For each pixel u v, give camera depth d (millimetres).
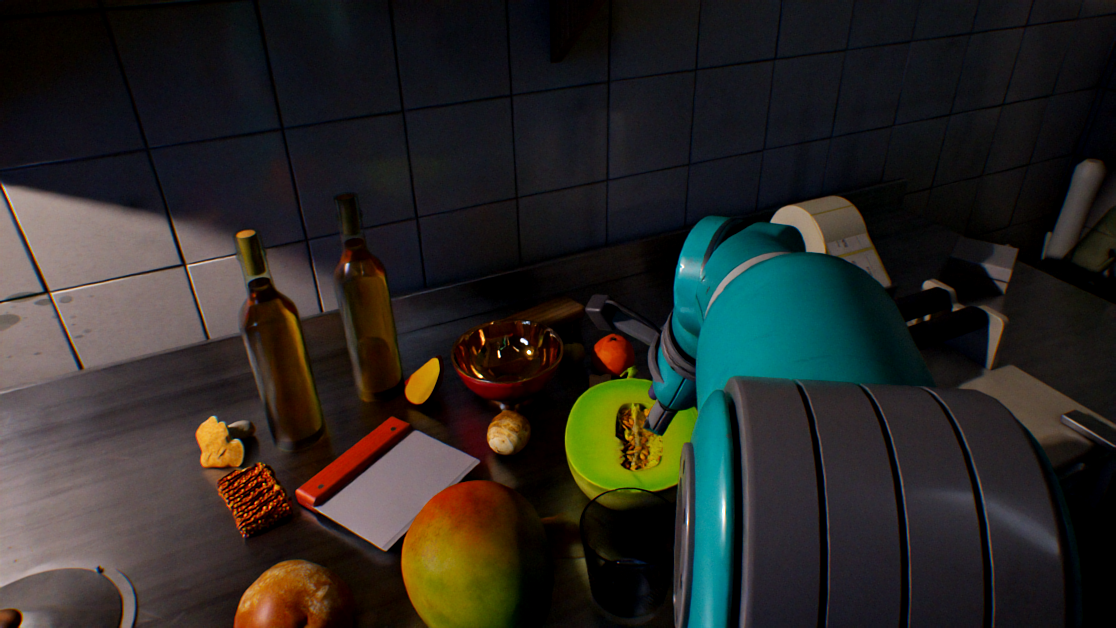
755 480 159
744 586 154
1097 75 1547
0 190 791
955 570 148
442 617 571
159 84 809
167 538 736
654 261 1202
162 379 933
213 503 777
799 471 159
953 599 147
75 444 863
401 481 785
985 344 924
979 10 1305
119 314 907
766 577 152
